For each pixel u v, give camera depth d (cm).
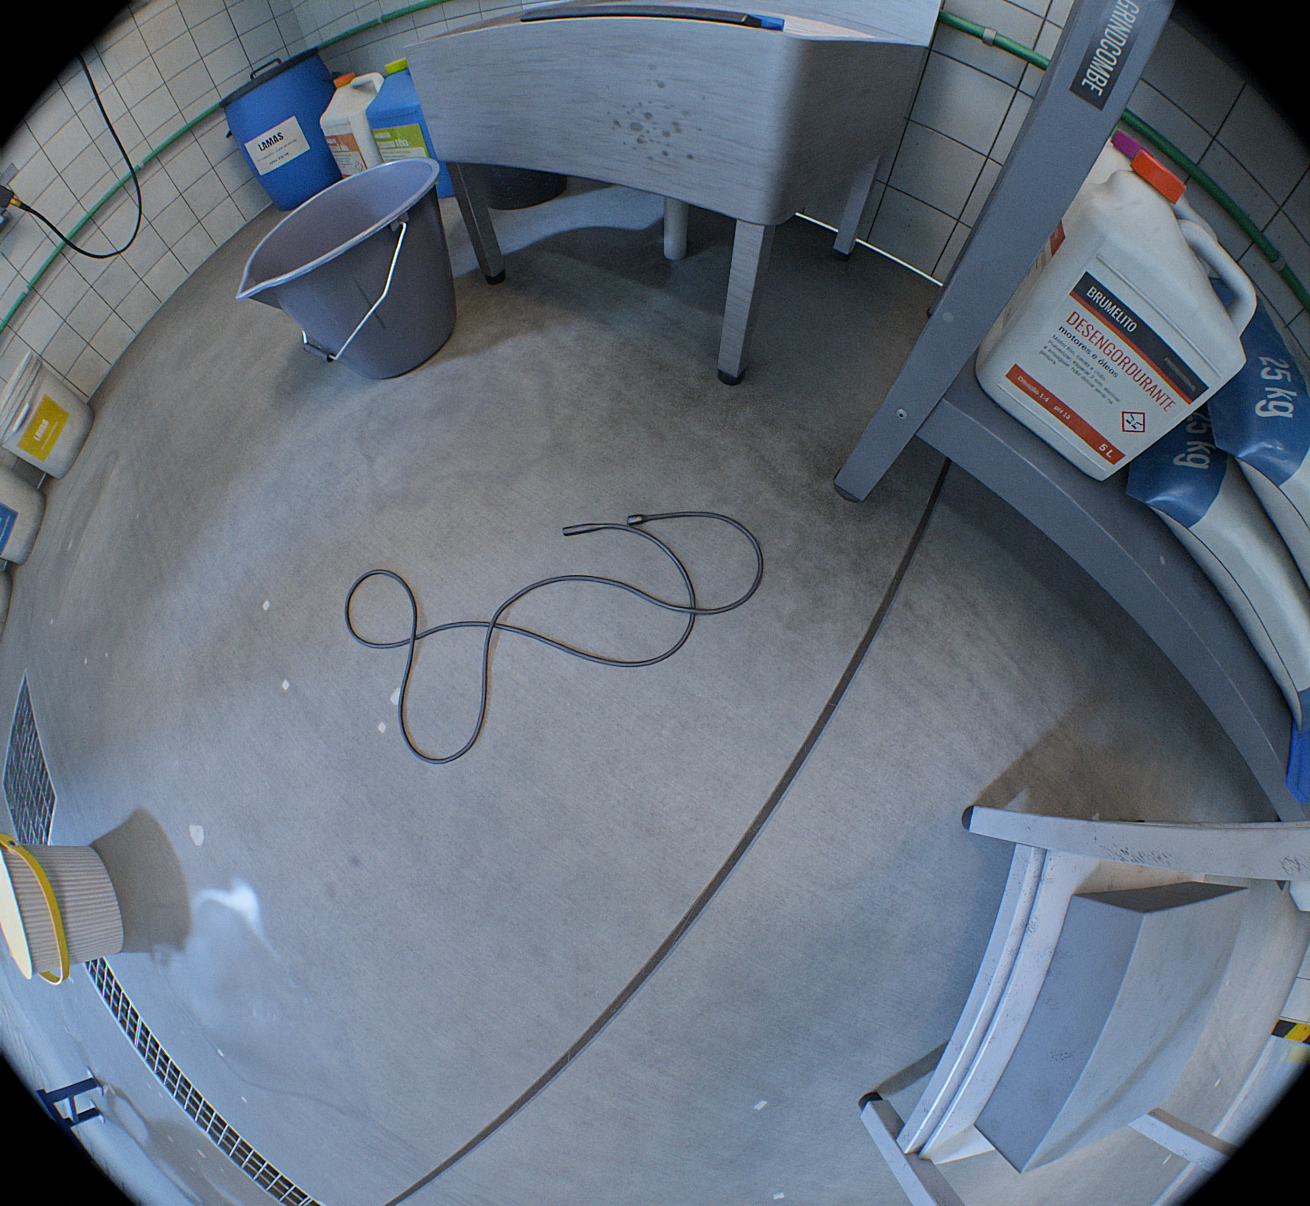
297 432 61.4
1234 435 18.5
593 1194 29.4
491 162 41.7
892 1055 36.3
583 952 41.9
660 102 27.3
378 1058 35.6
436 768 47.6
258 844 43.6
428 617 52.5
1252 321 15.9
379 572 53.5
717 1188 29.8
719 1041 38.4
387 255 42.2
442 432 60.0
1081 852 25.5
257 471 59.6
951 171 49.6
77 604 53.4
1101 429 28.7
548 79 27.9
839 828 45.6
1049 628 51.5
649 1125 34.3
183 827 43.0
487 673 50.6
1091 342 23.6
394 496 57.2
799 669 50.6
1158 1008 15.4
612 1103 35.4
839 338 64.9
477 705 49.6
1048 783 45.6
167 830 42.5
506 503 56.5
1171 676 48.7
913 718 48.8
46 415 49.8
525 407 60.8
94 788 42.7
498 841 45.4
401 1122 32.0
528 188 73.1
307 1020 36.2
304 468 59.2
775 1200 28.3
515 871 44.5
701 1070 37.1
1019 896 30.7
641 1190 29.9
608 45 22.6
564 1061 37.7
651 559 54.3
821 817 46.0
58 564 56.6
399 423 60.8
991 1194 21.7
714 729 48.9
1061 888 29.1
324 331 47.8
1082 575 53.7
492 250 62.9
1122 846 21.4
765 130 26.1
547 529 55.4
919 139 47.7
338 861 43.8
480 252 62.4
